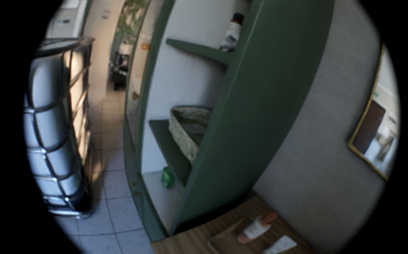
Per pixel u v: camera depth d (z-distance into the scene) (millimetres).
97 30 1351
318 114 369
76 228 511
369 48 205
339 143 311
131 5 2878
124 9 2832
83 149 904
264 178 515
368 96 234
